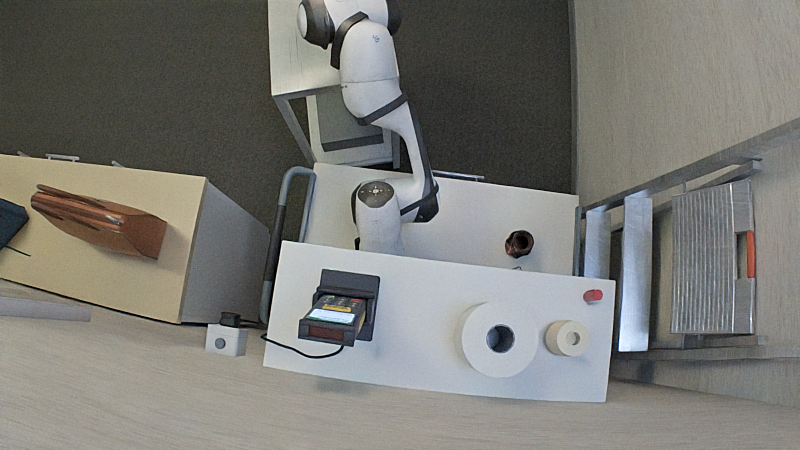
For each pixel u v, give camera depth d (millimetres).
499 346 735
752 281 787
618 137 1660
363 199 868
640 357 1032
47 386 301
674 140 1231
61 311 711
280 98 1350
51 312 682
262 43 2328
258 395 495
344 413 477
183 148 2186
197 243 1302
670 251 1197
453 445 390
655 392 921
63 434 219
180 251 1242
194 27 2360
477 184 1211
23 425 213
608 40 1810
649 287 1148
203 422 334
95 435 234
